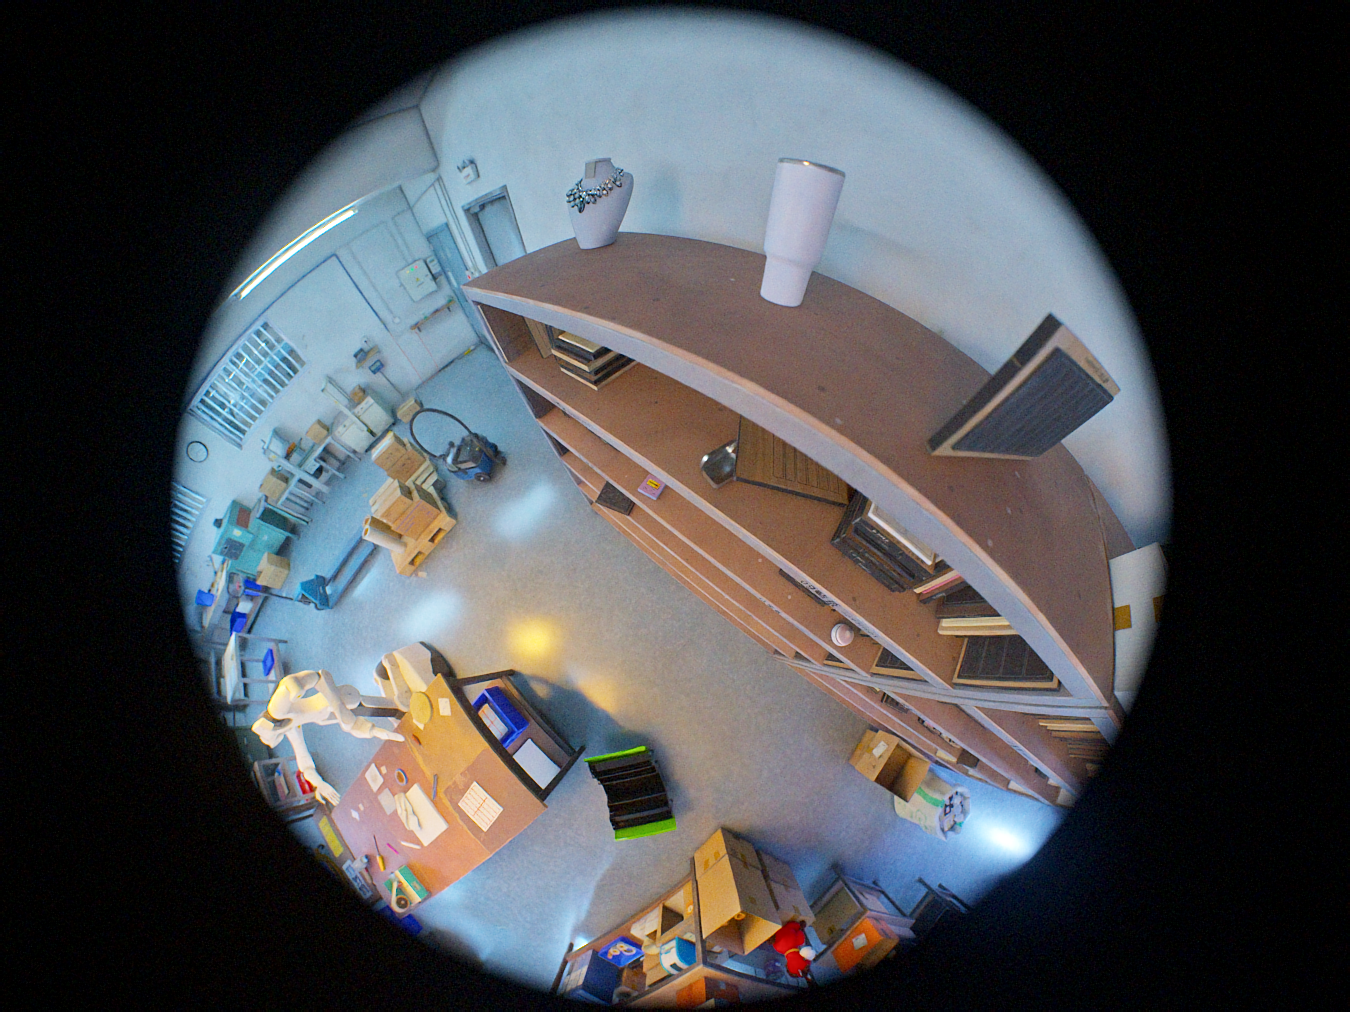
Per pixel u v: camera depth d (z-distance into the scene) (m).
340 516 2.195
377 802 0.536
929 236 0.326
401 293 2.185
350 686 0.782
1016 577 0.161
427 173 0.849
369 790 0.559
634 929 0.560
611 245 0.587
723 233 0.680
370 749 1.105
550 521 2.157
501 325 0.724
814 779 1.240
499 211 1.169
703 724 1.487
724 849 0.908
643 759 1.269
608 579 1.946
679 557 1.189
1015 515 0.193
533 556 2.021
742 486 0.589
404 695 1.100
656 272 0.440
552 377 0.781
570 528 2.129
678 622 1.806
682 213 0.685
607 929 0.627
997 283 0.277
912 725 0.774
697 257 0.497
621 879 0.899
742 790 1.251
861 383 0.278
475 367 3.315
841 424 0.244
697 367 0.302
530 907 0.665
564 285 0.430
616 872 0.930
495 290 0.471
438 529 2.123
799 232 0.250
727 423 0.673
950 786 0.766
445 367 3.431
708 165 0.490
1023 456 0.225
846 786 1.178
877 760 0.997
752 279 0.427
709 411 0.692
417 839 0.492
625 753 1.286
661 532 1.242
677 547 1.209
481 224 1.374
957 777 0.992
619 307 0.359
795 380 0.273
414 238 1.808
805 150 0.330
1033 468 0.228
